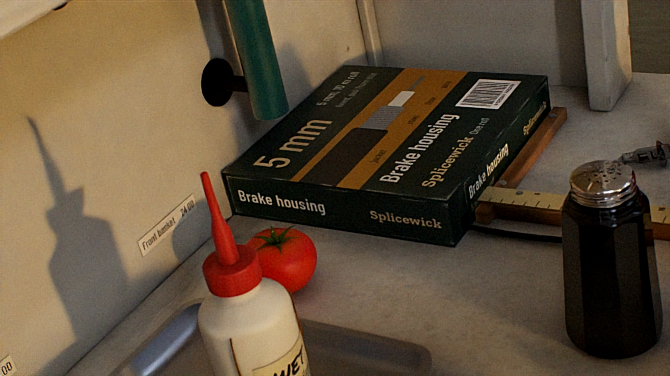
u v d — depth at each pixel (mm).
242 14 836
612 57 960
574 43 1008
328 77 1063
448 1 1055
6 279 736
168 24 851
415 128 925
